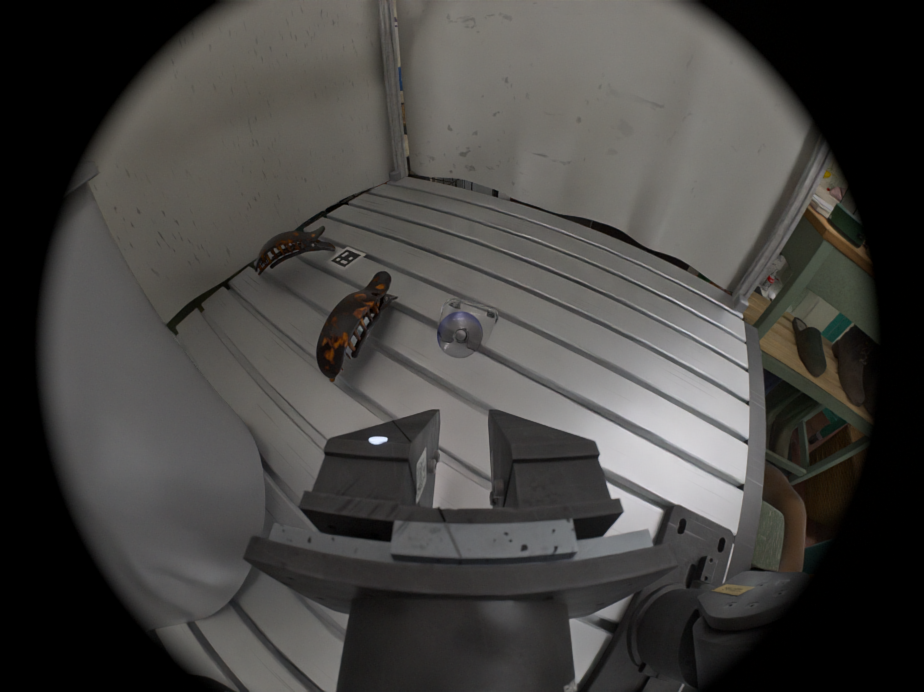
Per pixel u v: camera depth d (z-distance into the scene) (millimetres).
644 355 287
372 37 341
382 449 79
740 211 282
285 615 145
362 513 61
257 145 319
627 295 344
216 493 135
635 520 189
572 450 77
